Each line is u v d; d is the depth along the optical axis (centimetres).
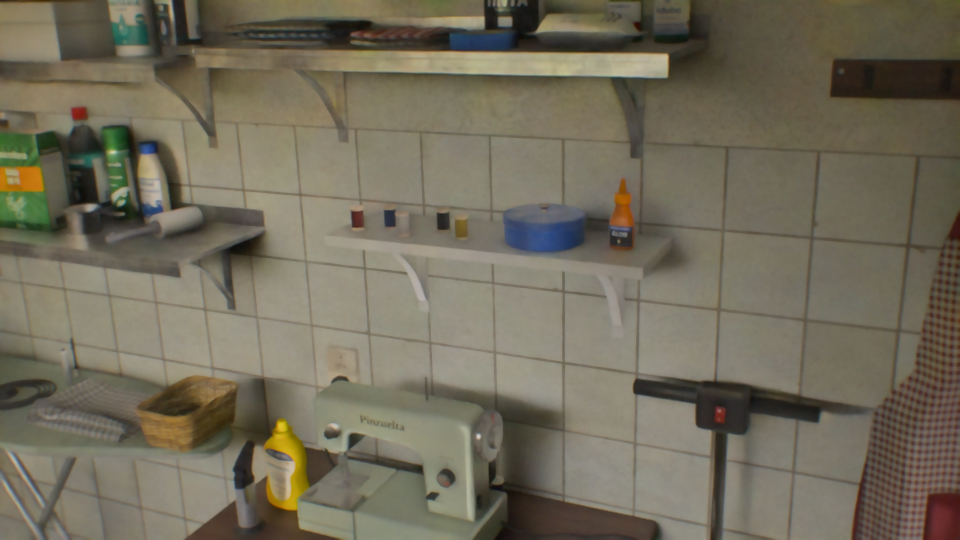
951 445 159.6
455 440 174.1
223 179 212.4
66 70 184.9
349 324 209.4
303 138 200.4
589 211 178.5
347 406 182.4
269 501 201.7
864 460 170.4
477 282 192.9
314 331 214.1
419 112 187.6
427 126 187.7
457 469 175.8
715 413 164.4
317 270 208.8
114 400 221.6
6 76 191.9
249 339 222.8
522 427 198.4
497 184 184.8
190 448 198.2
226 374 229.0
